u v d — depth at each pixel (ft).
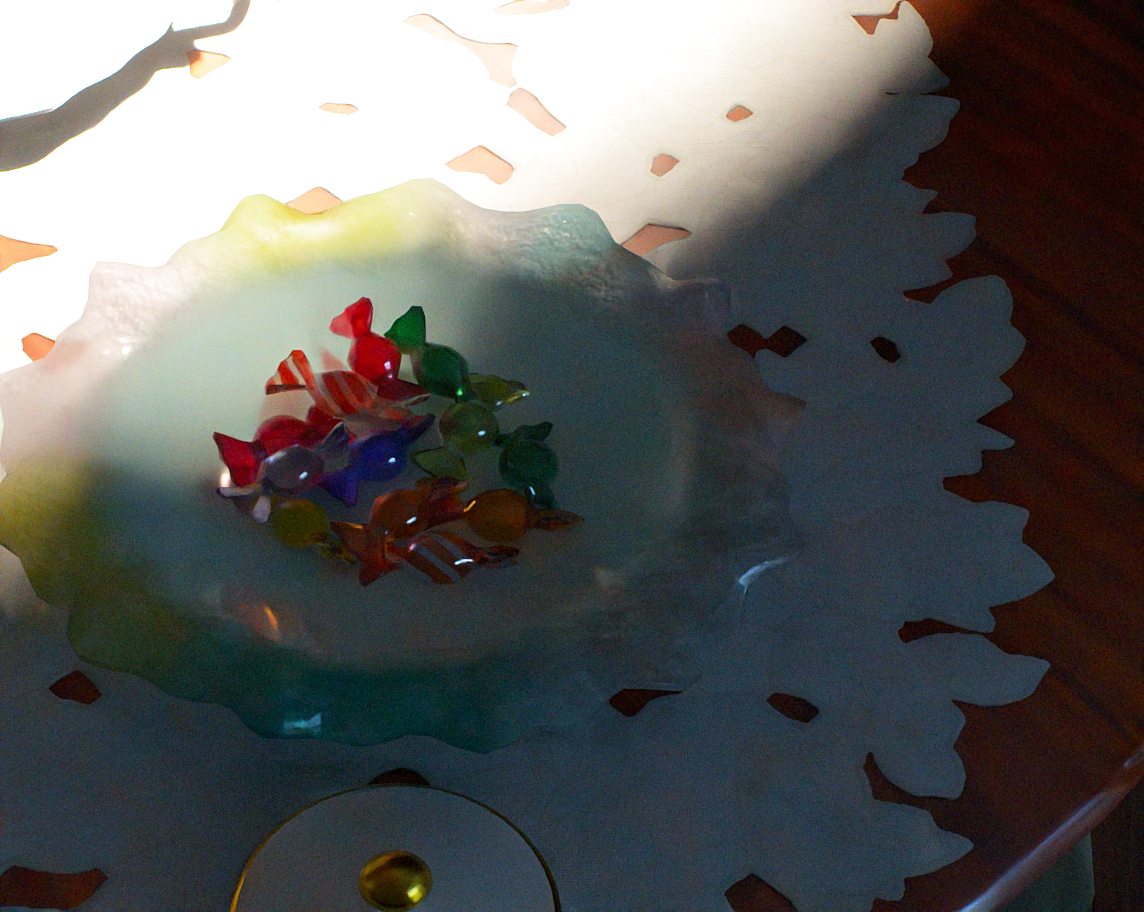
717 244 1.913
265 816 1.451
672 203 1.956
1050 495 1.696
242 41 2.131
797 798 1.472
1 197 1.940
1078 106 2.087
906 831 1.454
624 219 1.937
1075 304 1.868
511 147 2.013
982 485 1.703
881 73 2.116
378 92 2.073
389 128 2.030
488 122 2.041
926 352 1.813
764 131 2.040
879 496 1.687
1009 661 1.566
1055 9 2.213
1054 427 1.754
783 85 2.097
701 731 1.513
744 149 2.019
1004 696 1.542
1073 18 2.202
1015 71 2.129
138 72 2.088
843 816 1.462
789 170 1.996
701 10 2.191
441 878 1.339
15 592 1.593
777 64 2.123
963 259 1.910
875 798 1.477
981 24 2.189
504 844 1.392
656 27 2.167
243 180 1.966
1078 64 2.140
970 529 1.663
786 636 1.579
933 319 1.845
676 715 1.523
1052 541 1.660
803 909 1.407
